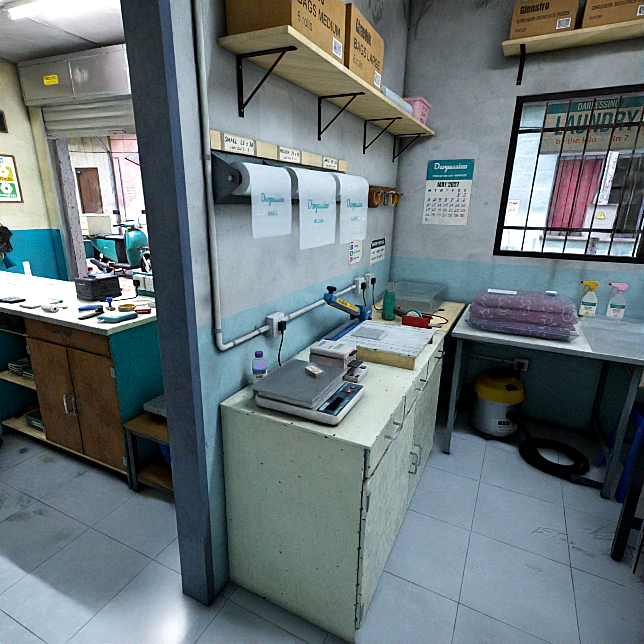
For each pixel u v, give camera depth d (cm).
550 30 219.3
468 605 160.2
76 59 371.3
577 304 263.2
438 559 179.6
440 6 255.9
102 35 348.5
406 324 228.4
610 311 247.7
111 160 1031.2
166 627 150.3
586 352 201.7
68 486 220.9
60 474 230.2
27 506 207.0
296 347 191.6
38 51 394.4
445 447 252.7
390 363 178.9
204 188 123.2
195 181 119.5
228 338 144.2
